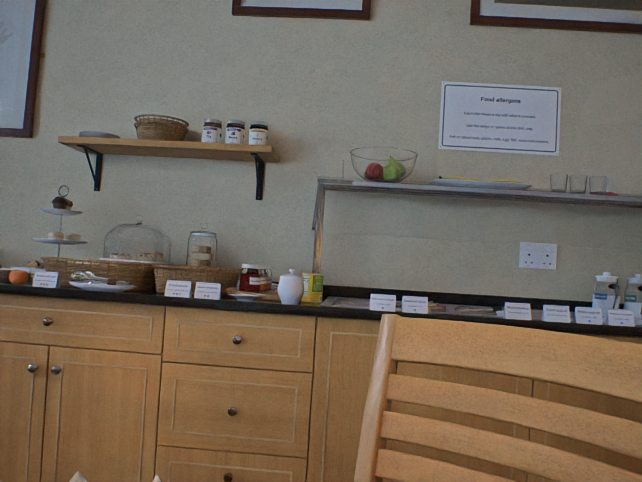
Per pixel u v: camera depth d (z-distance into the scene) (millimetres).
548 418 794
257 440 1938
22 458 1981
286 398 1939
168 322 1973
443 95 2621
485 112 2607
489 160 2601
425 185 2613
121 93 2712
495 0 2621
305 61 2669
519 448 807
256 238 2646
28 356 1996
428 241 2601
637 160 2564
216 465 1940
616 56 2589
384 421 927
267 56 2680
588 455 1875
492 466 1891
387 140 2631
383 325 983
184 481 1946
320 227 2375
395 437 913
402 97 2636
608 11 2590
